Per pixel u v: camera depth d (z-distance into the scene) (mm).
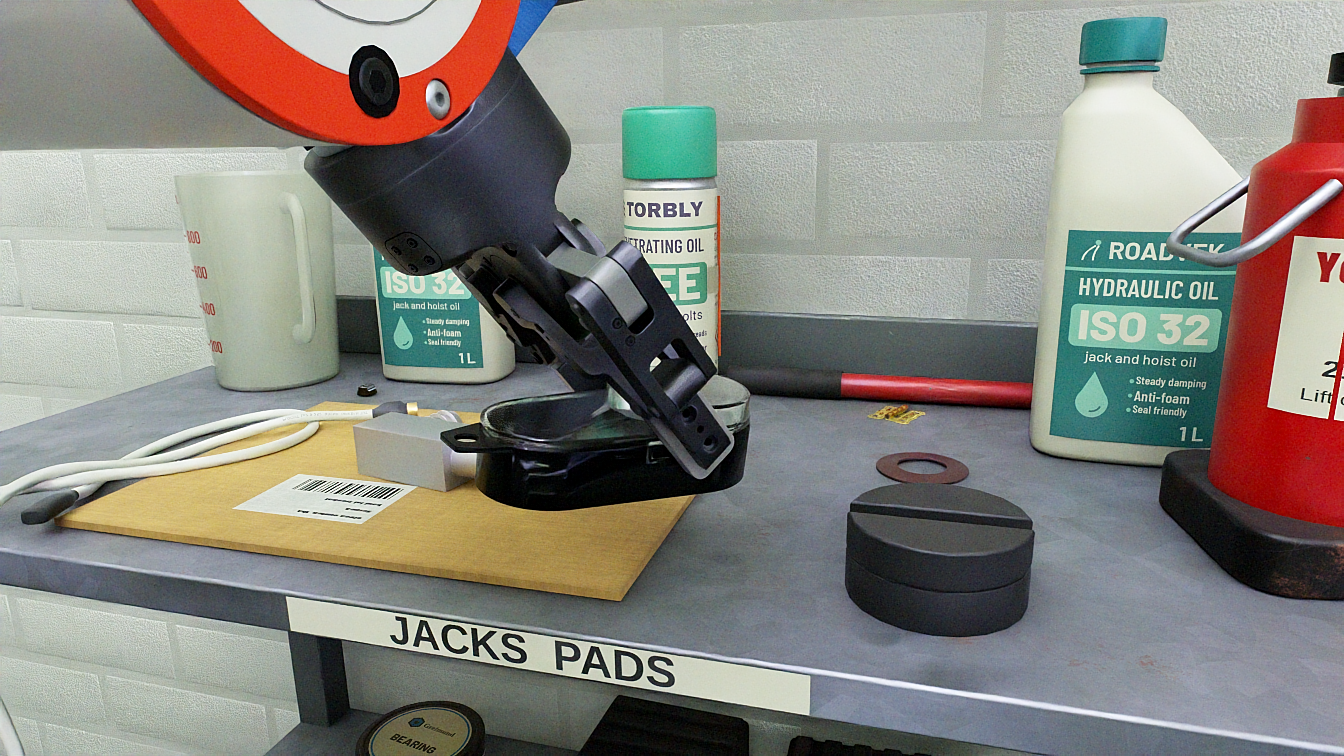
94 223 913
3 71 114
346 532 427
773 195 709
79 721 1118
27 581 427
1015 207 661
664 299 282
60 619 1078
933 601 336
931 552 332
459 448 315
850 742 813
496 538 418
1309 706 295
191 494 476
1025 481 487
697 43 697
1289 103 597
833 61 672
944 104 657
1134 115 469
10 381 1002
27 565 424
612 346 278
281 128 114
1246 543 369
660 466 343
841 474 502
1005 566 335
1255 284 377
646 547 406
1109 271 483
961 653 328
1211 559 396
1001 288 678
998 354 649
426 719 780
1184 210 465
